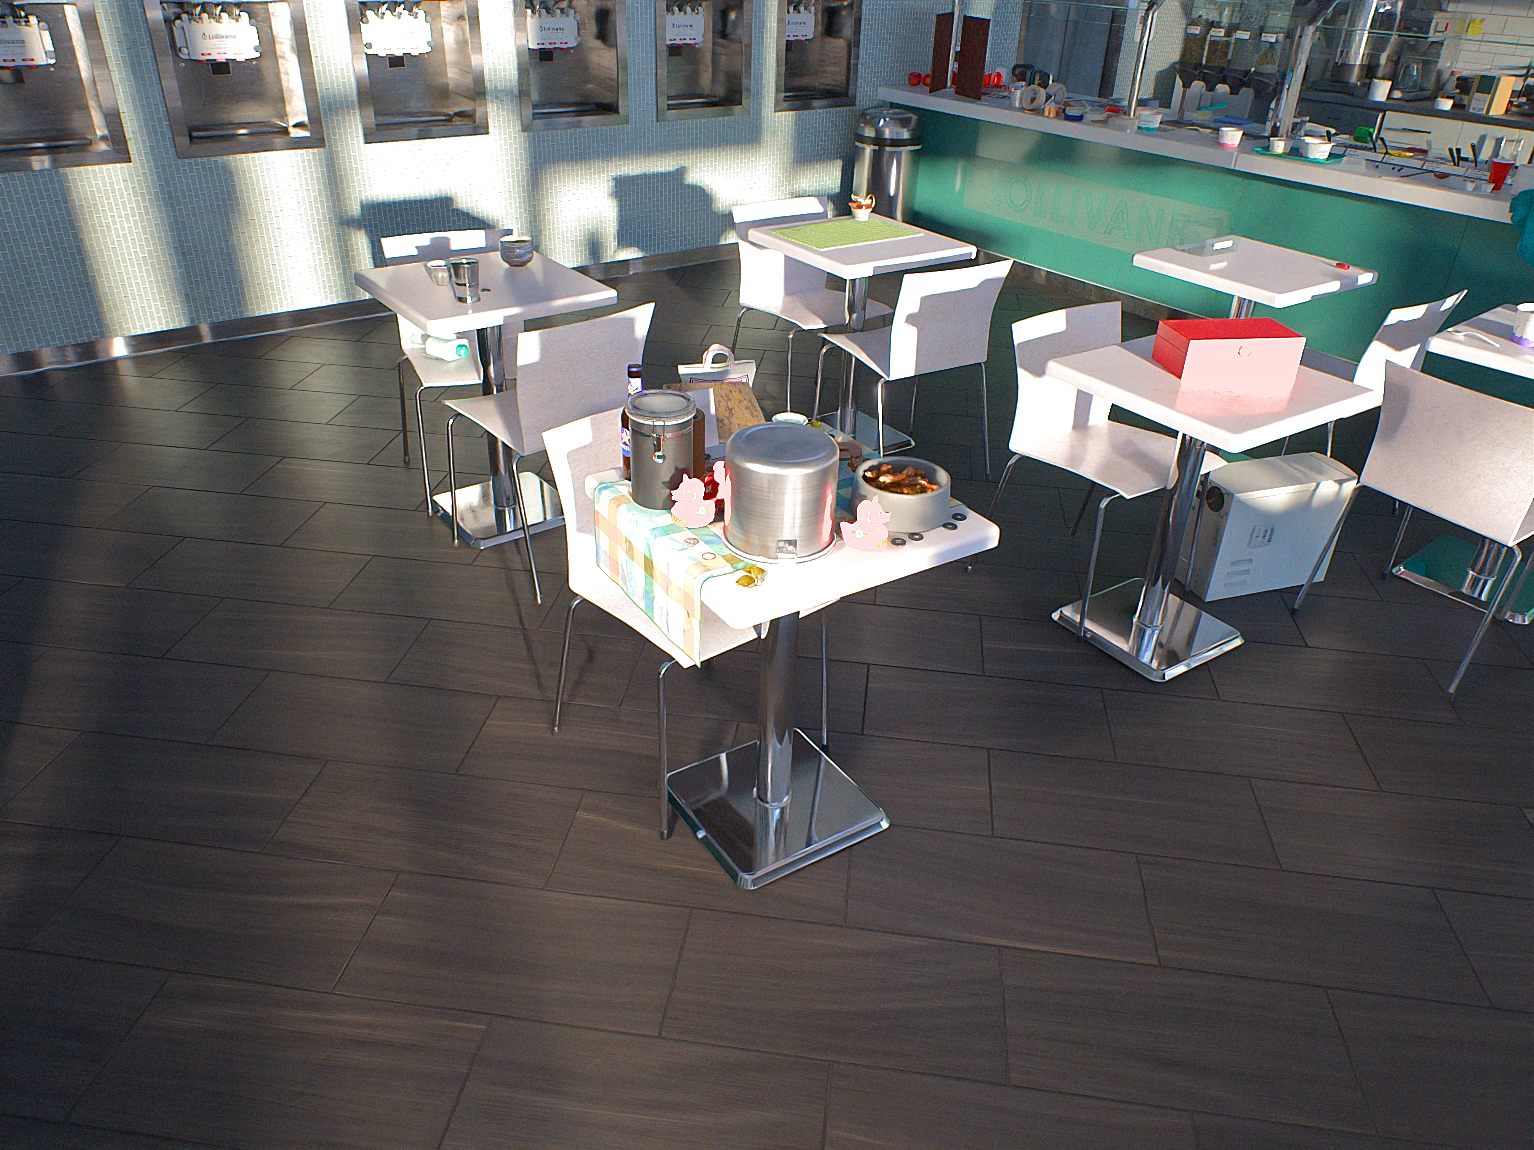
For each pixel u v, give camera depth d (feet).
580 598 7.952
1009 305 19.268
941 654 9.949
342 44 15.658
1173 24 26.281
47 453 12.879
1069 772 8.612
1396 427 9.613
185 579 10.605
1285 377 9.157
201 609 10.167
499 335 10.991
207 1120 5.918
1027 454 10.260
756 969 6.893
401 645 9.783
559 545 11.422
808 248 12.242
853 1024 6.573
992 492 12.848
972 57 20.419
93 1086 6.064
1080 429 10.871
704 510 6.477
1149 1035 6.578
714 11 19.844
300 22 15.183
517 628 10.084
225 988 6.640
